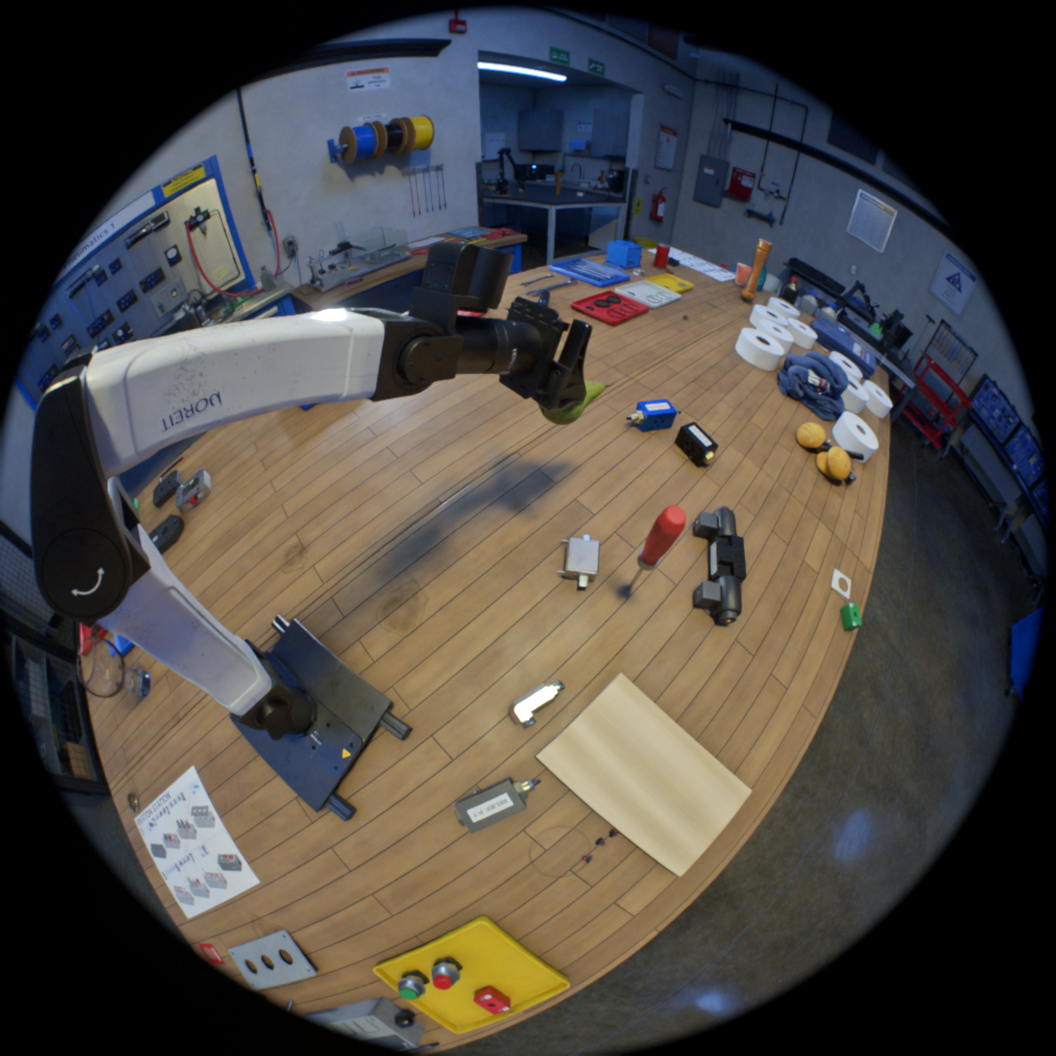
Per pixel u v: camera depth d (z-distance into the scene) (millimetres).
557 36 813
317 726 373
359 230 1687
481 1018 163
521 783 379
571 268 1164
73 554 75
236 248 1128
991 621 1138
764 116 1399
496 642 474
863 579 504
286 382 169
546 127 2823
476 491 599
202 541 550
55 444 53
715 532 526
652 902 278
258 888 250
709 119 1903
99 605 95
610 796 355
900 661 1177
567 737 396
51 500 58
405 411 706
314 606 494
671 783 357
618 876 306
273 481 621
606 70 1247
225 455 670
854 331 1733
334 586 512
